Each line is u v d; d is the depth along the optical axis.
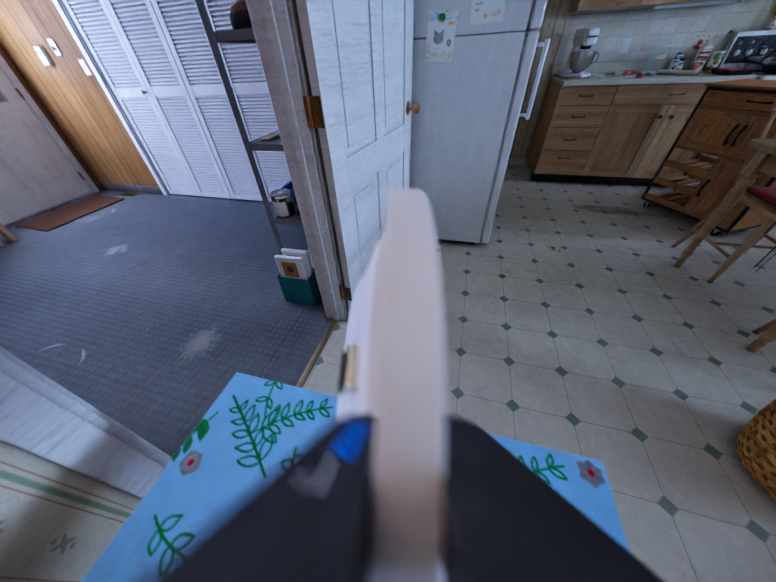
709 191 2.028
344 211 1.162
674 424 1.080
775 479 0.866
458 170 1.791
